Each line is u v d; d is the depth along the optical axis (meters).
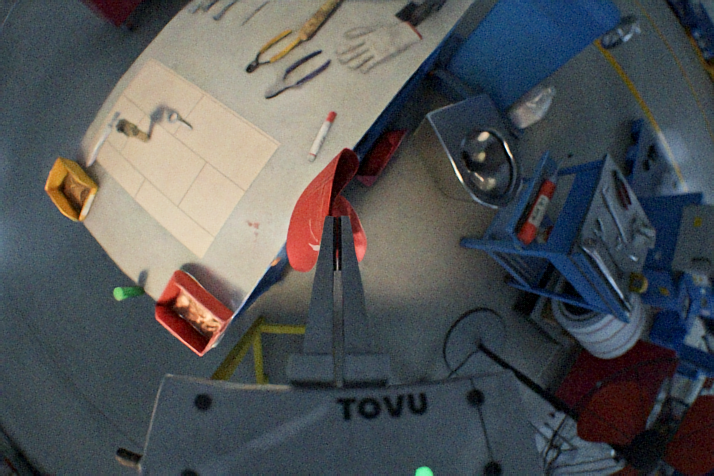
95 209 0.527
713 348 0.828
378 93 0.595
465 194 1.082
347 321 0.118
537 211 0.842
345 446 0.070
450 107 1.018
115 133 0.529
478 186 1.139
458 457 0.066
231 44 0.560
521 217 0.858
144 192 0.541
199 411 0.074
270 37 0.570
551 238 0.793
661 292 1.093
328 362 0.099
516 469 0.059
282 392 0.084
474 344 1.423
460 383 0.087
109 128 0.510
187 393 0.078
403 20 0.596
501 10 0.786
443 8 0.613
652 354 0.896
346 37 0.584
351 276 0.140
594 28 0.565
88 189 0.511
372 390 0.086
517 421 0.073
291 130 0.577
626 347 0.908
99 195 0.528
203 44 0.553
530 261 1.269
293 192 0.578
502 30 0.872
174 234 0.550
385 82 0.597
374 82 0.594
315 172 0.582
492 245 1.119
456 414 0.078
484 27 0.918
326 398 0.083
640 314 0.887
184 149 0.551
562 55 0.770
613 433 0.428
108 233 0.532
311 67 0.580
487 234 1.223
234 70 0.562
